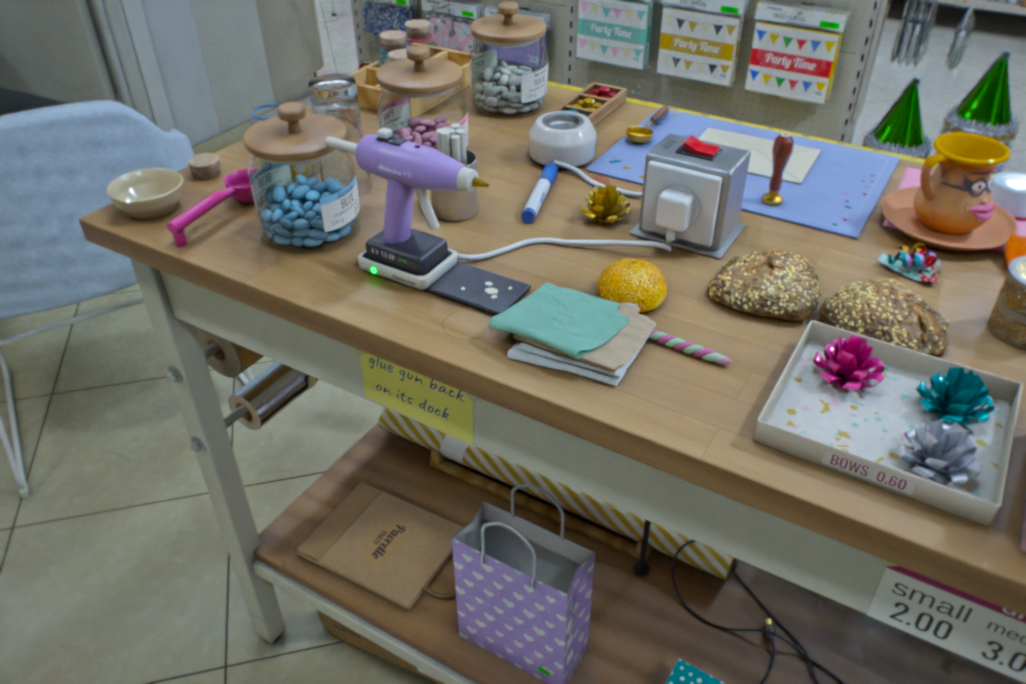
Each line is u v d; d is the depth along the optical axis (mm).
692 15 2588
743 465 681
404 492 1512
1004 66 2352
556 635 1133
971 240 955
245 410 1298
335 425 2032
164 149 1675
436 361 798
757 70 2574
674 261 931
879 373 746
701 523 785
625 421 723
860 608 738
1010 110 2403
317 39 3690
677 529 807
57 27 2856
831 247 954
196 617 1604
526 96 1233
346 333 849
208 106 3147
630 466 794
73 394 2125
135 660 1532
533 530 1167
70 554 1724
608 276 853
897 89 3804
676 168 903
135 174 1039
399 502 1479
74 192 1572
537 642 1169
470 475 1530
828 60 2452
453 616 1306
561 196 1055
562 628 1116
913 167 1119
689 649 1259
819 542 721
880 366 761
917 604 701
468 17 3010
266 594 1480
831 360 755
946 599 682
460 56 1387
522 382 765
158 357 2245
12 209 1531
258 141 891
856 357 745
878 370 760
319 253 946
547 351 781
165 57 2922
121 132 1580
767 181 1079
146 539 1755
